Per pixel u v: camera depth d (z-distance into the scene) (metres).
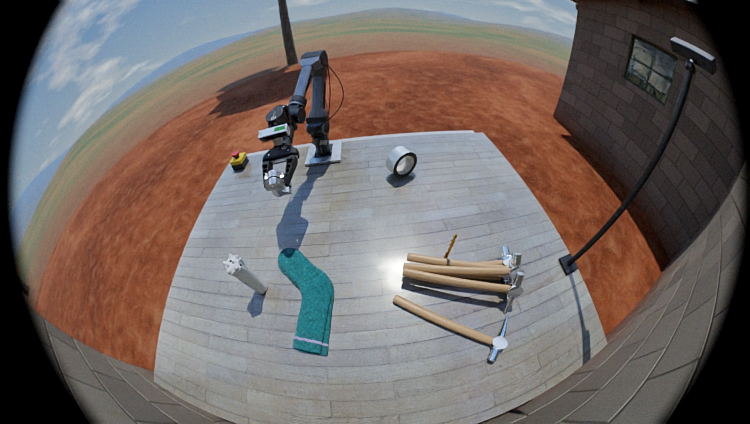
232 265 0.376
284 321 0.426
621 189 1.555
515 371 0.297
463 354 0.355
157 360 0.251
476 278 0.477
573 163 1.944
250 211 0.692
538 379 0.263
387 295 0.477
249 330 0.398
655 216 1.021
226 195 0.761
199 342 0.343
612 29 1.035
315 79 0.744
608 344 0.468
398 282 0.501
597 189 1.599
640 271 0.812
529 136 2.375
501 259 0.517
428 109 2.918
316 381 0.325
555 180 1.742
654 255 0.829
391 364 0.356
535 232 0.564
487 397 0.268
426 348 0.377
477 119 2.686
